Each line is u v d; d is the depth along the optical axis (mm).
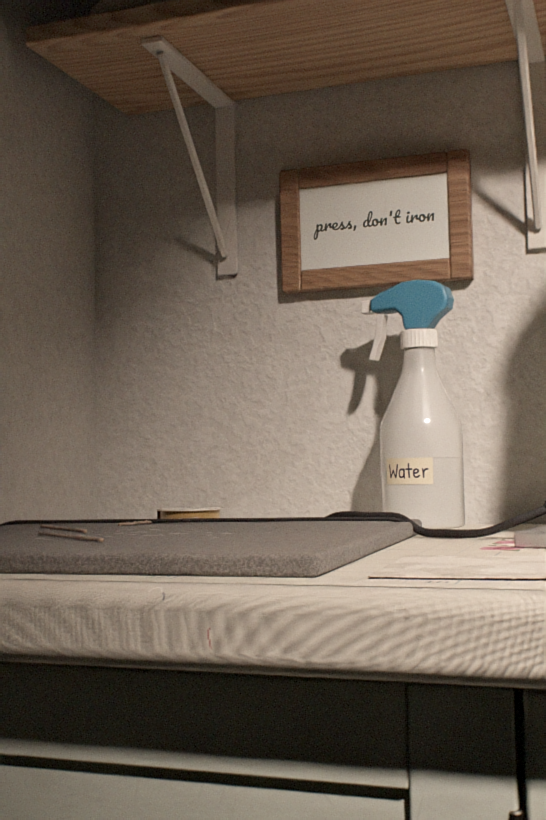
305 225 1078
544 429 1003
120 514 1149
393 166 1045
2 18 1015
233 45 974
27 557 586
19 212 1031
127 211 1164
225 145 1119
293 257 1077
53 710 579
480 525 976
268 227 1107
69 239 1123
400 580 520
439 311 957
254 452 1100
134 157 1164
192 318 1131
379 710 519
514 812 493
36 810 586
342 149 1084
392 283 1044
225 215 1116
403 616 477
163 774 562
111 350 1162
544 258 1010
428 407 1041
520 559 606
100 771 574
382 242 1050
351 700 524
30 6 1064
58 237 1101
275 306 1100
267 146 1112
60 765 583
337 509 1067
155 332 1145
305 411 1084
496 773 498
